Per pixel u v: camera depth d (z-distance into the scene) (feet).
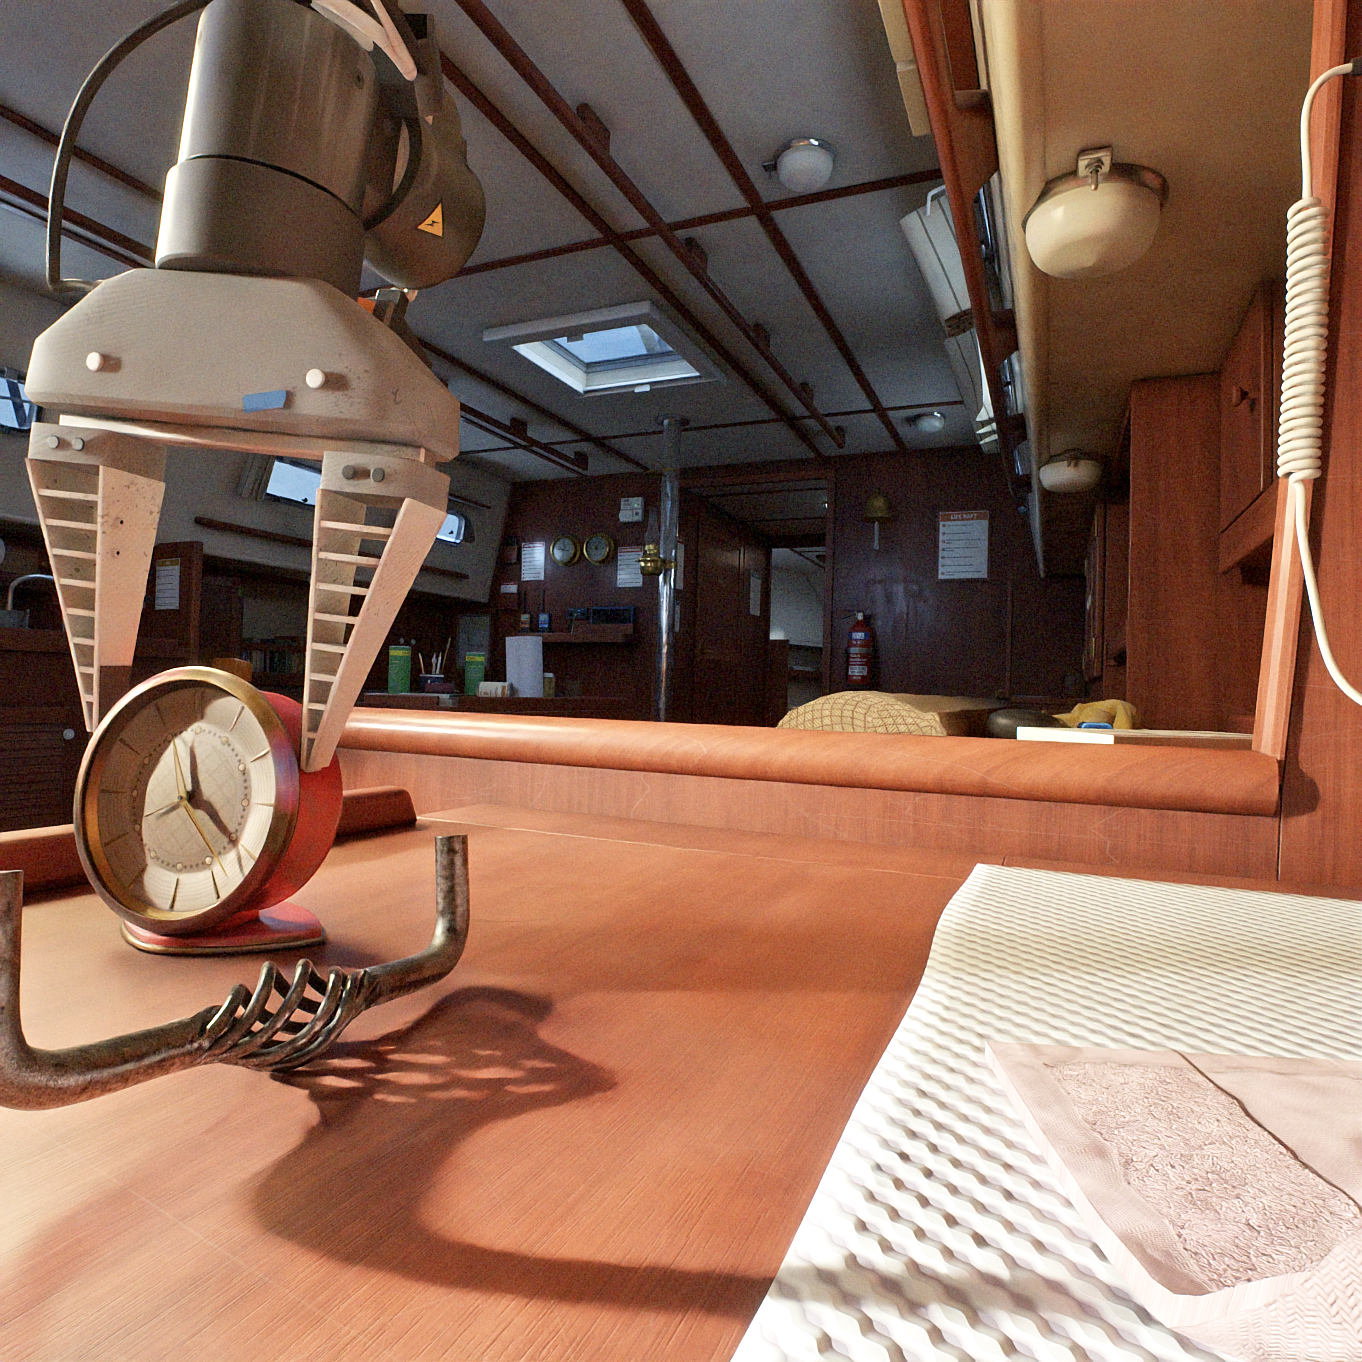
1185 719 3.810
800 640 26.467
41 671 8.110
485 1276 0.404
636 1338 0.367
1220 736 1.907
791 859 1.478
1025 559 11.999
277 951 0.882
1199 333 3.405
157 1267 0.396
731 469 13.851
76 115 0.859
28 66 4.948
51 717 8.157
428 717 2.107
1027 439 5.887
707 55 4.839
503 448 13.246
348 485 0.839
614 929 1.014
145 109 5.369
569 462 13.123
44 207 6.117
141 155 5.868
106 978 0.778
